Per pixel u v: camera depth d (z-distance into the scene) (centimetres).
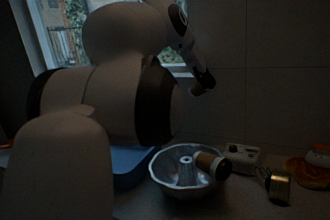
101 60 29.3
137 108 24.7
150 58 27.8
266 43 73.7
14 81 170.5
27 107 28.2
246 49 77.5
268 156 85.8
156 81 25.6
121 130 26.1
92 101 25.8
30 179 18.3
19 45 148.2
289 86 75.1
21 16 142.2
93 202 20.2
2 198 19.4
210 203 67.7
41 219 18.0
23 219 18.0
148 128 25.2
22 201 18.2
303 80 72.3
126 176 74.7
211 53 84.4
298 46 69.5
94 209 20.3
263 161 83.4
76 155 19.5
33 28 146.2
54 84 27.8
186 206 67.9
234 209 64.4
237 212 63.3
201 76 83.3
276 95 78.3
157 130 25.4
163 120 25.2
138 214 67.4
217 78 87.0
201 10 80.2
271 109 81.0
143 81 25.5
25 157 18.8
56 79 28.3
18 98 177.9
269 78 77.4
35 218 18.0
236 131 91.5
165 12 56.9
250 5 71.8
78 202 19.2
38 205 18.1
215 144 99.2
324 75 68.9
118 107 25.2
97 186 20.7
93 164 20.5
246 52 77.9
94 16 29.0
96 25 28.8
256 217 60.9
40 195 18.2
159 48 37.8
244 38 76.5
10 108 192.7
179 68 102.7
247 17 73.6
